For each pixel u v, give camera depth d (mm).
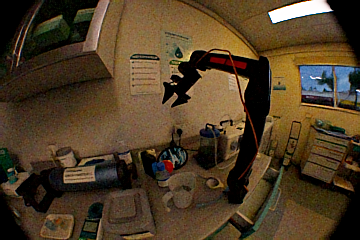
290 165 962
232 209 206
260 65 125
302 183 531
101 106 447
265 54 1252
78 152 396
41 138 222
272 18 396
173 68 614
